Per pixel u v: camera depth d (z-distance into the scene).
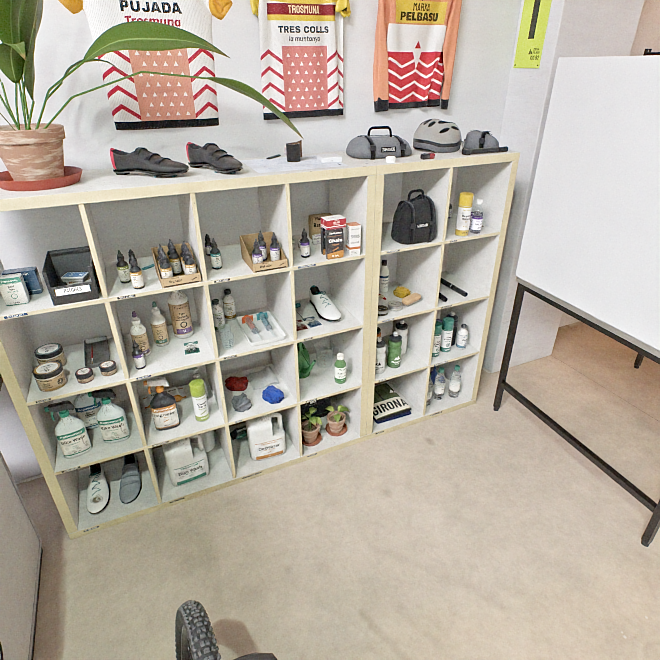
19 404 1.713
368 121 2.318
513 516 2.175
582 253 2.032
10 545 1.663
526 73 2.440
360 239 2.033
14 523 1.748
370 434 2.608
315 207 2.399
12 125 1.578
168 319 2.327
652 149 1.679
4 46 1.326
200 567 1.954
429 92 2.362
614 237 1.878
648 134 1.682
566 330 3.703
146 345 1.973
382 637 1.715
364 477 2.380
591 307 2.041
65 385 1.816
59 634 1.726
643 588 1.877
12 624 1.531
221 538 2.074
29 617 1.688
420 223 2.138
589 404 2.894
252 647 1.686
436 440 2.615
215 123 1.991
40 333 2.100
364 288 2.150
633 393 2.991
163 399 2.044
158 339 2.044
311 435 2.494
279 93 2.057
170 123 1.908
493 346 3.112
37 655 1.665
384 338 2.824
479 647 1.686
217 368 2.006
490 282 2.498
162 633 1.728
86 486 2.282
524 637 1.716
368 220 2.000
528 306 3.035
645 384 3.075
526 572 1.935
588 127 1.895
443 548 2.031
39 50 1.680
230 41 1.918
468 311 2.716
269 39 1.947
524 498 2.265
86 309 2.139
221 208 2.198
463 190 2.540
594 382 3.095
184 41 1.547
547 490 2.308
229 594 1.855
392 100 2.288
